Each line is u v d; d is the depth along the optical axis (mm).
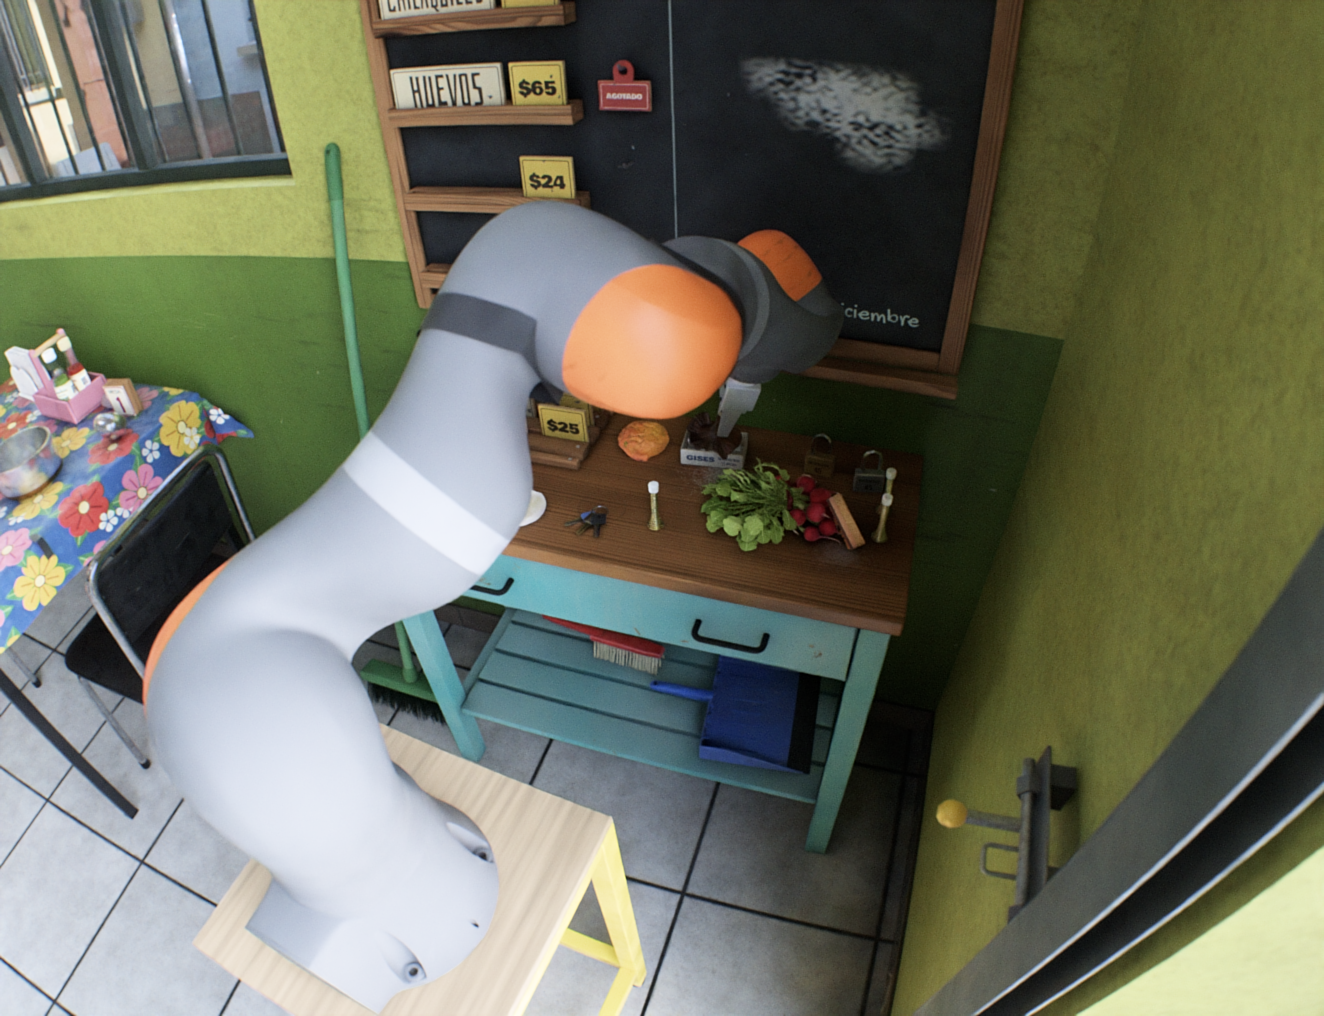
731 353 595
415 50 1016
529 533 1154
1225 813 333
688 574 1085
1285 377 401
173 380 1746
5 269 1672
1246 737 275
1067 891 438
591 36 946
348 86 1108
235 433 1724
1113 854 384
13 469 1283
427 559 528
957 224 981
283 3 1026
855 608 1031
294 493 1895
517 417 585
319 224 1311
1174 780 334
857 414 1263
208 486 1350
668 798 1673
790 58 900
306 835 495
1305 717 235
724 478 1236
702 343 554
